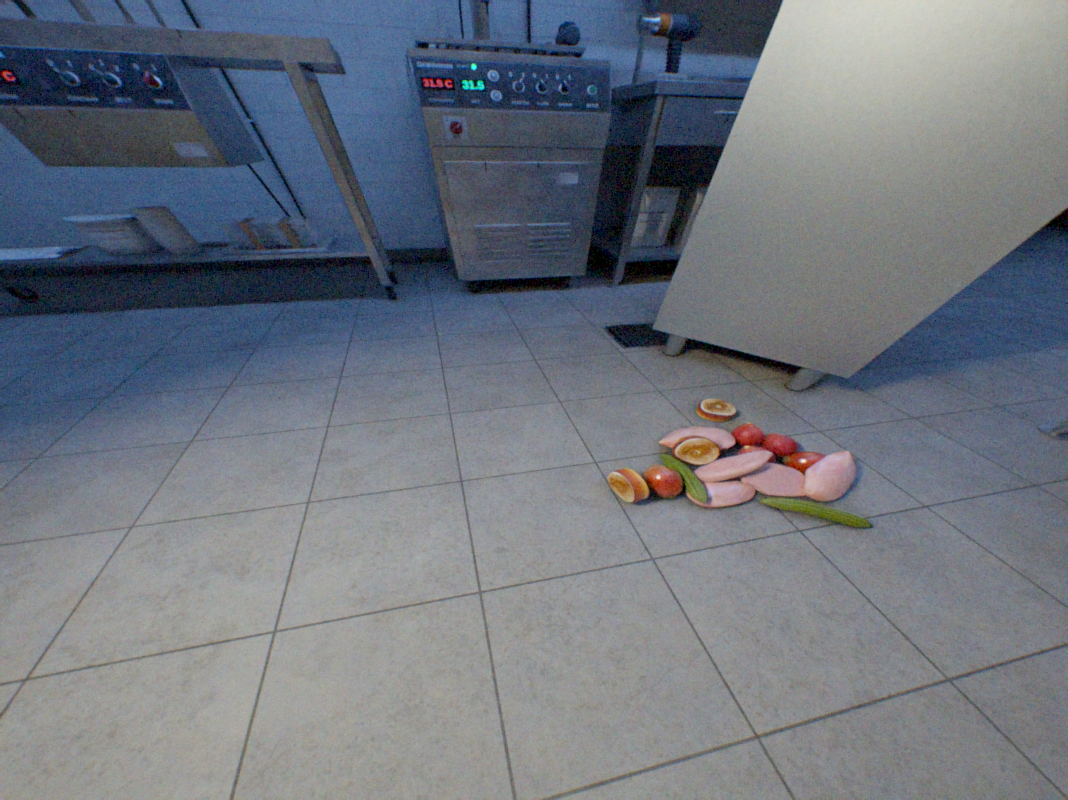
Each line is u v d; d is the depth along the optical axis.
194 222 1.722
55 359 1.151
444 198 1.277
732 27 1.470
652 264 2.146
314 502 0.720
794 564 0.630
